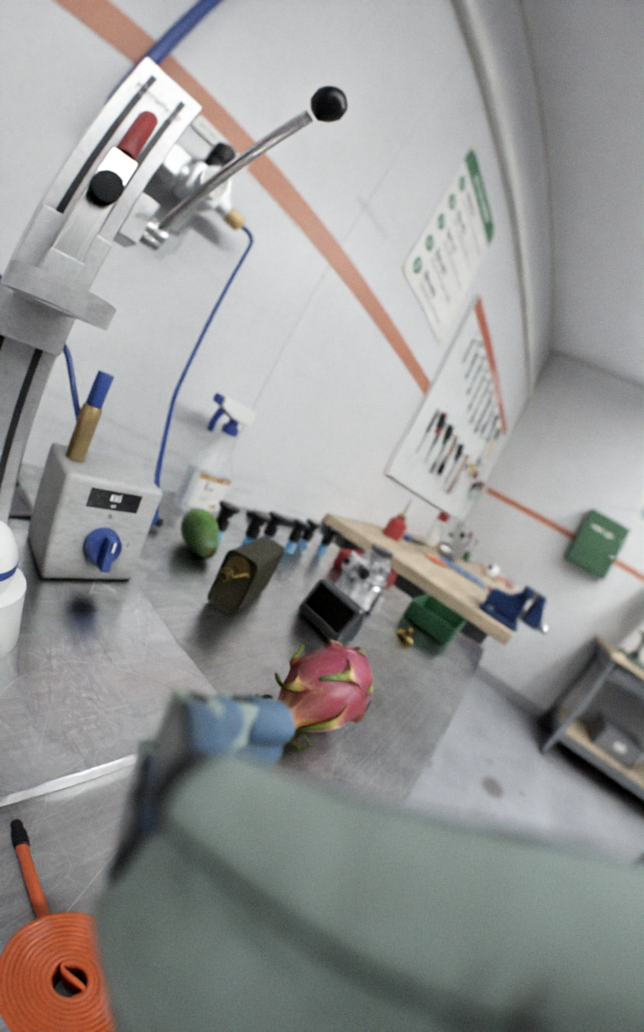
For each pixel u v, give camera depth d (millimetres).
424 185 731
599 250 1410
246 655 343
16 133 225
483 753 1747
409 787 258
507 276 1361
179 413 636
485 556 2926
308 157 504
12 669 172
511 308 1572
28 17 132
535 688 2520
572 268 1680
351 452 1136
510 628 879
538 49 594
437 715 393
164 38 221
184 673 260
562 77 656
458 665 580
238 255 543
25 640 198
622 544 2179
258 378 728
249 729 77
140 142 150
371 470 1294
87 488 258
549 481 2677
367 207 662
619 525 2206
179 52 266
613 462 2375
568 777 1775
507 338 1723
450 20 423
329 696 254
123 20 195
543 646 2543
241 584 391
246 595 394
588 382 2521
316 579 658
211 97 339
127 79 132
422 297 982
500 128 737
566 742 1902
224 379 669
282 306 670
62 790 136
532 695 2523
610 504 2368
